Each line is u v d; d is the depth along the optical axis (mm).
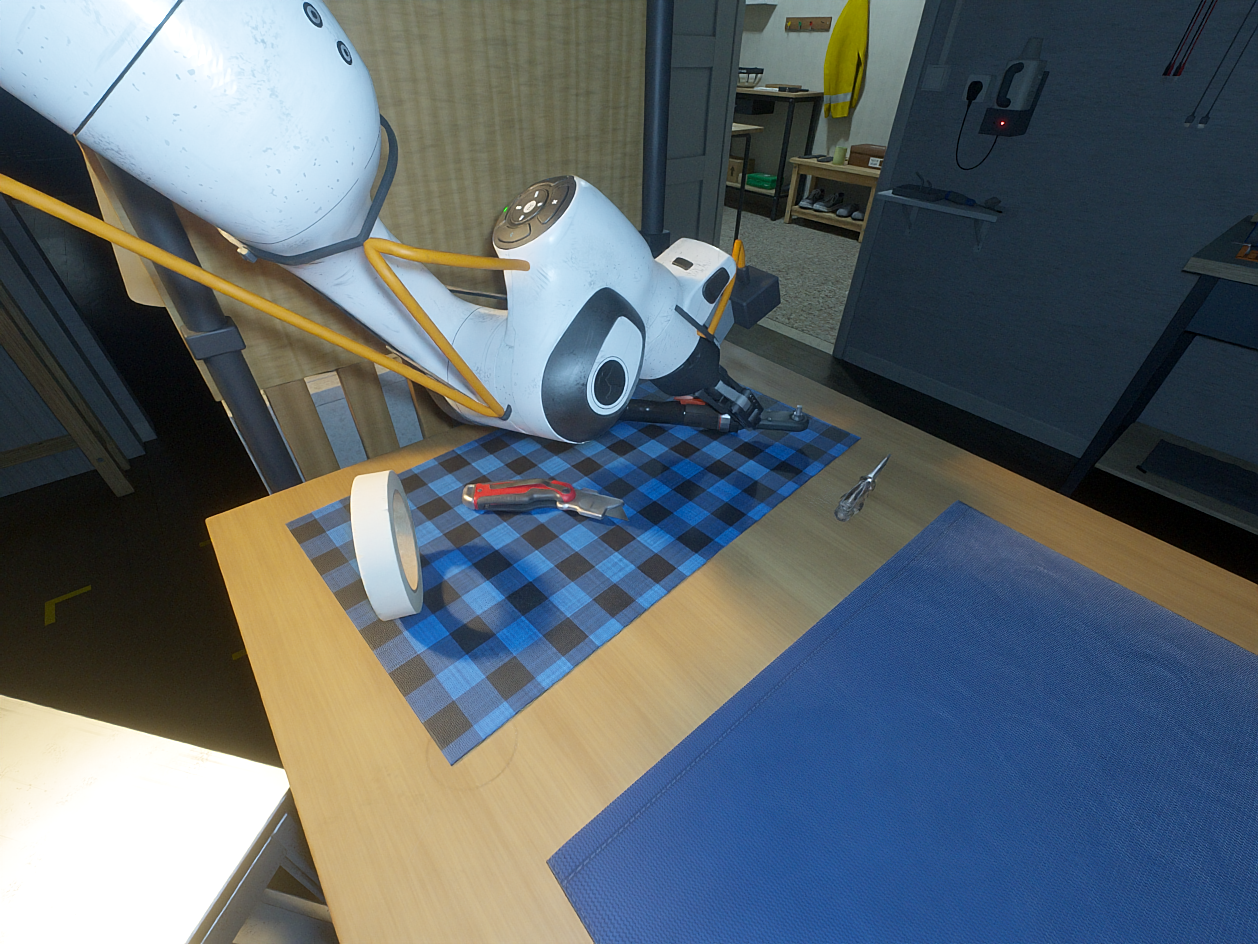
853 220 4008
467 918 288
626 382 396
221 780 430
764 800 331
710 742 357
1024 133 1700
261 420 561
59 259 3415
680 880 299
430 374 405
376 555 365
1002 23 1647
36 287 1526
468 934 283
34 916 362
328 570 471
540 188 369
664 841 313
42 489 1703
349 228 301
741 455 614
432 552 490
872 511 546
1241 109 1368
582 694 388
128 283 573
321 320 579
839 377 2371
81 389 1666
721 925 284
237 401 539
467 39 539
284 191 227
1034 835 319
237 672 1226
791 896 294
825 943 279
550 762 351
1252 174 1395
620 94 669
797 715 373
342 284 342
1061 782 342
